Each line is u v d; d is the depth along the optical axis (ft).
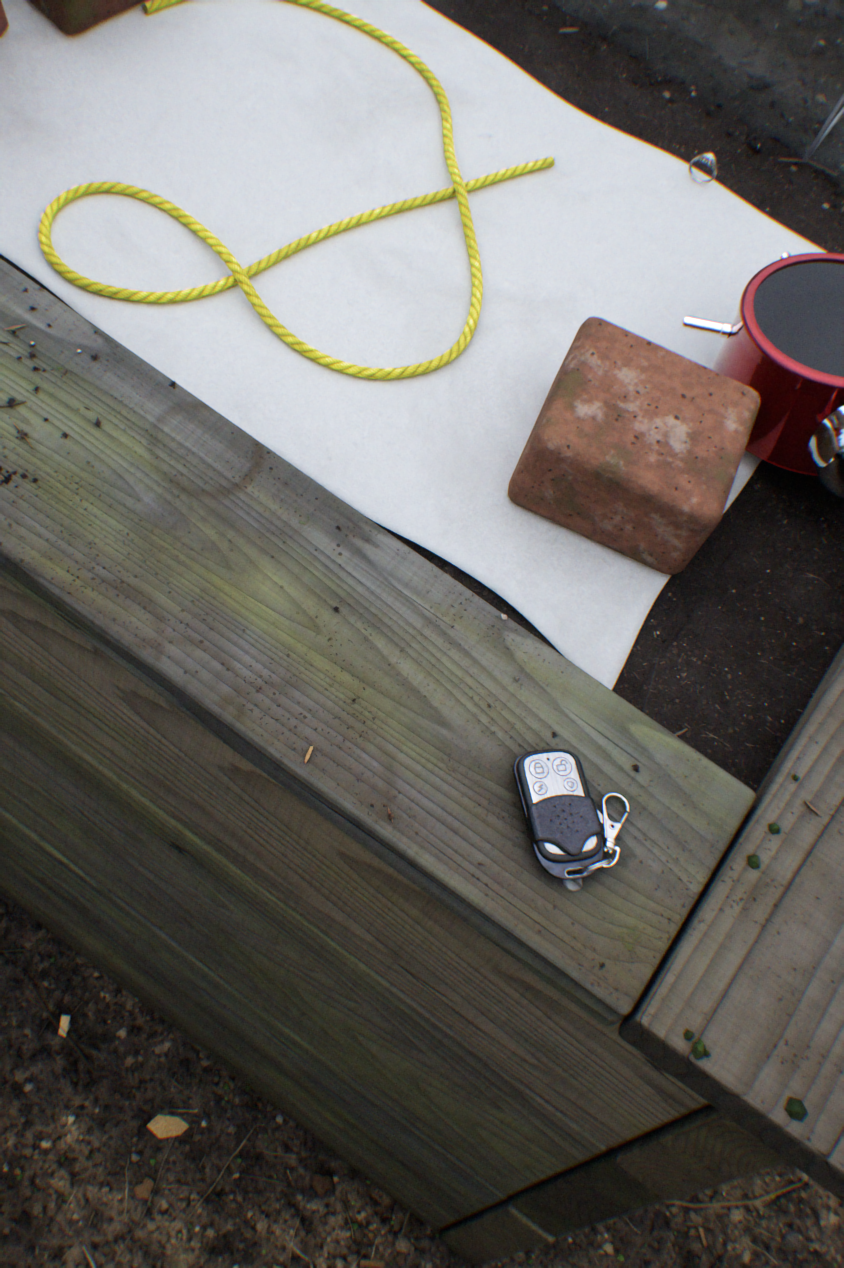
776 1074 1.954
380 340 2.735
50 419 2.232
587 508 2.522
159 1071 3.768
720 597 2.624
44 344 2.299
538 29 3.293
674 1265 3.795
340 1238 3.665
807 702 2.545
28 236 2.685
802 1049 1.979
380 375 2.670
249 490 2.244
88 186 2.748
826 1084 1.961
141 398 2.287
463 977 2.440
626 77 3.271
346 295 2.774
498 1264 3.716
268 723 2.058
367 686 2.119
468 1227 3.464
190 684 2.064
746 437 2.533
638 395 2.515
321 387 2.651
